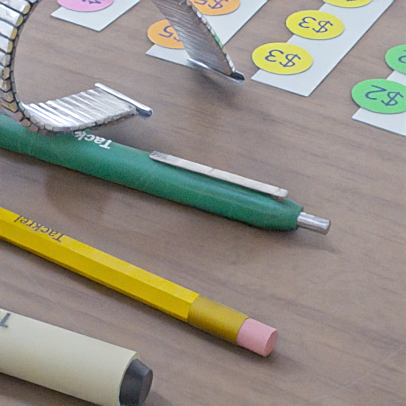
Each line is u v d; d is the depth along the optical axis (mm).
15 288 287
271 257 300
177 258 298
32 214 310
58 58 371
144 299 280
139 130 342
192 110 351
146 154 316
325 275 295
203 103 354
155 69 368
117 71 366
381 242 307
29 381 260
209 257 299
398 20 399
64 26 387
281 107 354
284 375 268
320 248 304
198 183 309
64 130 316
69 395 260
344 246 305
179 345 274
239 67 371
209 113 350
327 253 302
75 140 320
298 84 364
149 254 299
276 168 330
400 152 339
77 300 284
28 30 384
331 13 400
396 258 302
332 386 266
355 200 320
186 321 279
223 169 329
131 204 315
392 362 273
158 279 281
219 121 347
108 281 284
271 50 379
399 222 313
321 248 304
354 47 384
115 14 393
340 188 324
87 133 340
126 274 282
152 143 337
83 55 373
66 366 253
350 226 311
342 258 301
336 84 366
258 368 269
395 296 290
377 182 327
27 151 326
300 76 368
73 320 279
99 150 318
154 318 281
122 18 392
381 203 319
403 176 330
